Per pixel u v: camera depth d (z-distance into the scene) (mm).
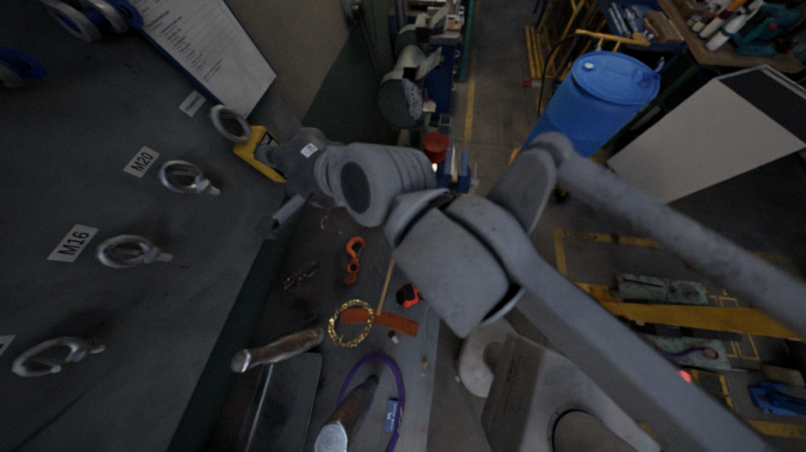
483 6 3180
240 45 445
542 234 1633
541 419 450
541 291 105
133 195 325
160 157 351
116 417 330
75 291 279
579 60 1092
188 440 467
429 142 1541
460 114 2196
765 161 982
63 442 278
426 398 547
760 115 953
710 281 1463
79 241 277
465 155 664
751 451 72
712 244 70
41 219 247
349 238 735
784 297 62
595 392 468
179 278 400
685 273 1490
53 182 252
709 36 1206
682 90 2328
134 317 341
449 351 1321
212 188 414
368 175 128
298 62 664
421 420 528
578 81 1016
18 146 226
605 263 1531
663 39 1268
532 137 1466
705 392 88
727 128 1066
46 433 264
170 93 353
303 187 210
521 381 540
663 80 2410
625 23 1400
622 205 83
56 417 271
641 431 437
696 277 1477
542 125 1334
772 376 1195
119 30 271
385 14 1331
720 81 1072
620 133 1777
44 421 261
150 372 369
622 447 345
